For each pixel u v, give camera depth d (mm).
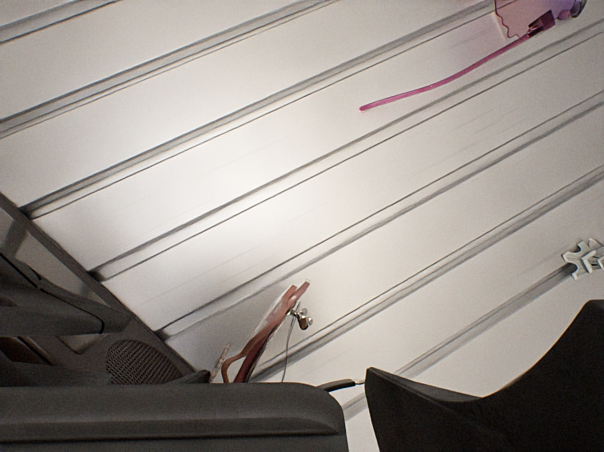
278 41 246
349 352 244
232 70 240
